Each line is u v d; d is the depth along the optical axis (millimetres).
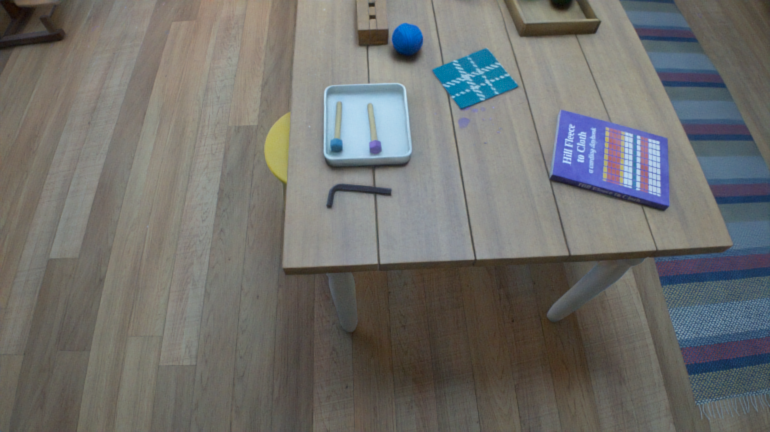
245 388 1374
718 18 2246
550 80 982
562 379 1384
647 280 1538
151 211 1669
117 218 1656
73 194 1706
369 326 1466
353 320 1323
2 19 2257
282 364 1409
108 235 1622
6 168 1770
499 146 895
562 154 864
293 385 1379
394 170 868
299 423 1327
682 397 1347
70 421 1311
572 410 1339
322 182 855
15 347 1417
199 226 1640
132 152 1801
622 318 1475
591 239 798
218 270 1558
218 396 1361
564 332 1455
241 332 1457
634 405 1341
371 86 938
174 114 1894
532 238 799
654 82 985
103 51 2094
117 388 1366
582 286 1203
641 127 921
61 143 1827
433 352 1427
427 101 951
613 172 845
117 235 1622
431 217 819
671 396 1350
